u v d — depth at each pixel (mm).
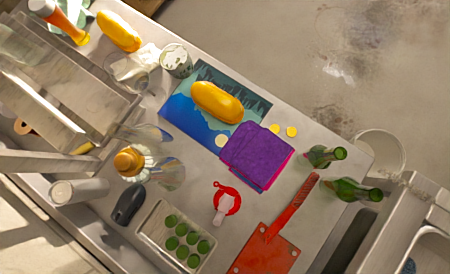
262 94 681
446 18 1508
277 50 1546
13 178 579
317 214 604
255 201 622
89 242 534
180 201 636
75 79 668
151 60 707
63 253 485
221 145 654
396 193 506
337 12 1572
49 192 508
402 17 1531
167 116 683
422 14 1525
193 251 605
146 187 650
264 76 1516
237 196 603
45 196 572
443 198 481
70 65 679
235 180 637
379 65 1475
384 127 1395
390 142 1206
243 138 633
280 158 607
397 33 1511
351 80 1469
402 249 468
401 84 1440
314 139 644
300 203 582
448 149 1343
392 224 479
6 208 494
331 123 1423
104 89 655
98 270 504
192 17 1645
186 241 594
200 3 1664
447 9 1520
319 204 609
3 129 719
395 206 486
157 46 738
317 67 1502
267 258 580
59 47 760
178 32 1628
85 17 749
